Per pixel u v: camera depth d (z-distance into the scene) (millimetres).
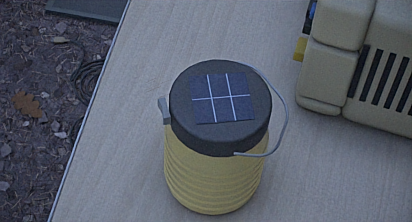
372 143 725
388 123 705
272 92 755
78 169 691
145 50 778
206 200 640
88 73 1635
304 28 732
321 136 727
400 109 683
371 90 676
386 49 629
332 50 654
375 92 676
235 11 816
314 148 718
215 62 612
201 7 817
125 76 756
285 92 756
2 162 1492
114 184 684
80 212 665
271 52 785
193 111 582
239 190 635
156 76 759
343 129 733
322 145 721
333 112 721
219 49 784
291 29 806
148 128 722
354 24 618
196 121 576
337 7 611
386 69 647
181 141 591
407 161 715
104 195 676
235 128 575
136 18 803
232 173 605
